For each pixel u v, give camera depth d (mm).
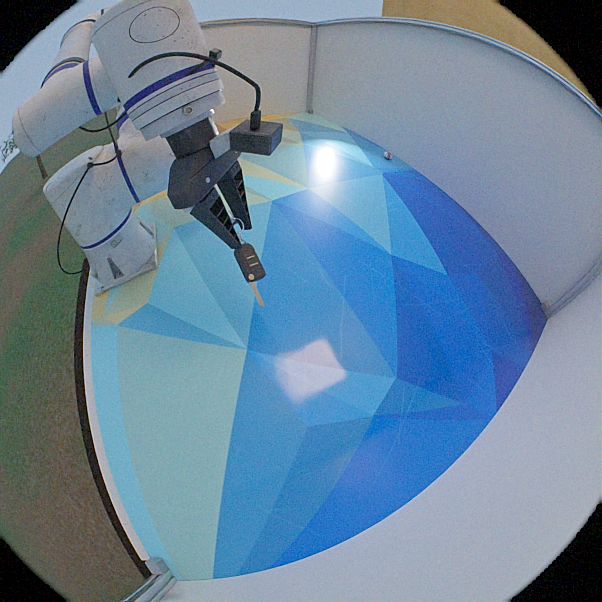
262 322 415
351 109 950
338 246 520
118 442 281
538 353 340
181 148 176
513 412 255
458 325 419
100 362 354
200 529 221
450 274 495
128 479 248
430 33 273
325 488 271
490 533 72
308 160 769
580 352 157
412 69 491
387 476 276
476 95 351
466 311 438
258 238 527
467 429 303
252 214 576
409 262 506
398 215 605
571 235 275
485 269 517
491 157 460
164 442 295
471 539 85
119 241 391
